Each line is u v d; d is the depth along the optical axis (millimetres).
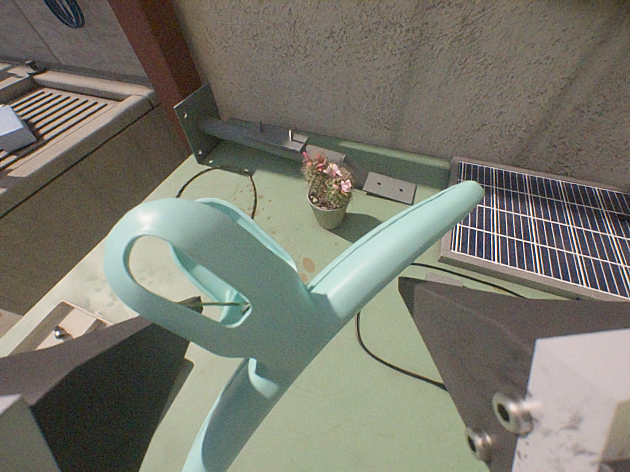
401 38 389
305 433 259
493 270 341
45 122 602
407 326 318
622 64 325
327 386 283
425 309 80
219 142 563
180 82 504
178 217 57
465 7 338
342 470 242
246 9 435
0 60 798
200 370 298
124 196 617
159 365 70
